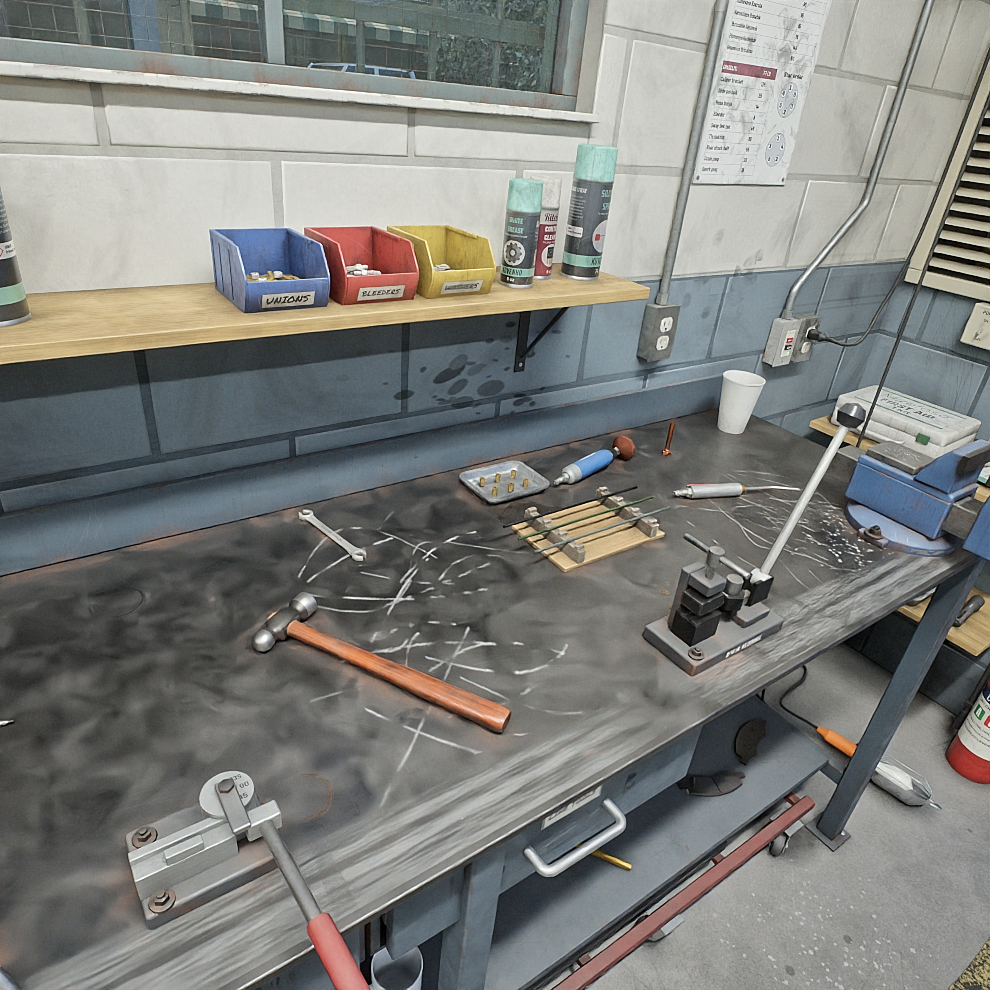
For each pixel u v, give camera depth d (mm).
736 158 1398
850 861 1668
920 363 1990
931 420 1825
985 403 1877
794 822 1640
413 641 900
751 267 1589
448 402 1269
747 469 1434
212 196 899
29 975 533
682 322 1539
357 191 1003
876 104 1581
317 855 638
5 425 883
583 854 776
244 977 546
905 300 1986
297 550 1052
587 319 1375
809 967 1447
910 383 2024
